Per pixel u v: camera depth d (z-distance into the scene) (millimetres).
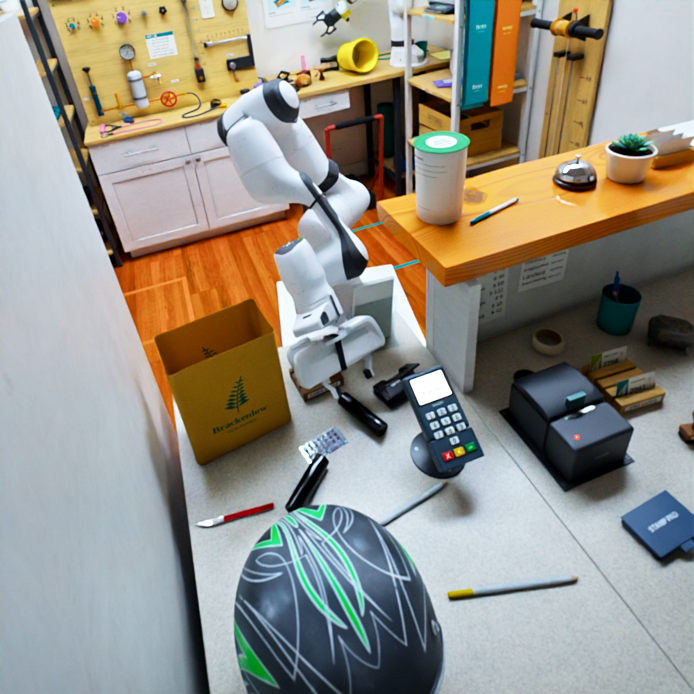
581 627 713
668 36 1812
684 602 722
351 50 2784
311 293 1003
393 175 3285
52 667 354
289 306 1537
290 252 1010
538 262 1130
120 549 580
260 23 2994
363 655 520
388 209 1113
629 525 802
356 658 518
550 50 2354
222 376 927
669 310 1200
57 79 2810
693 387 1016
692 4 1707
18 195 555
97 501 545
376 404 1078
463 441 872
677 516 804
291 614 555
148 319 2584
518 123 2696
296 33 3084
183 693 685
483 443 970
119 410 755
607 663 677
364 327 1046
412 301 2444
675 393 1010
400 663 524
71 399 548
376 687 509
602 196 1047
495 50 2281
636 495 854
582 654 688
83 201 906
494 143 2685
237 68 2925
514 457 938
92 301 768
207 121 2788
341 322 1423
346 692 507
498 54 2295
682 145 1112
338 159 3577
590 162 1179
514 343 1174
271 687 538
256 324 1063
